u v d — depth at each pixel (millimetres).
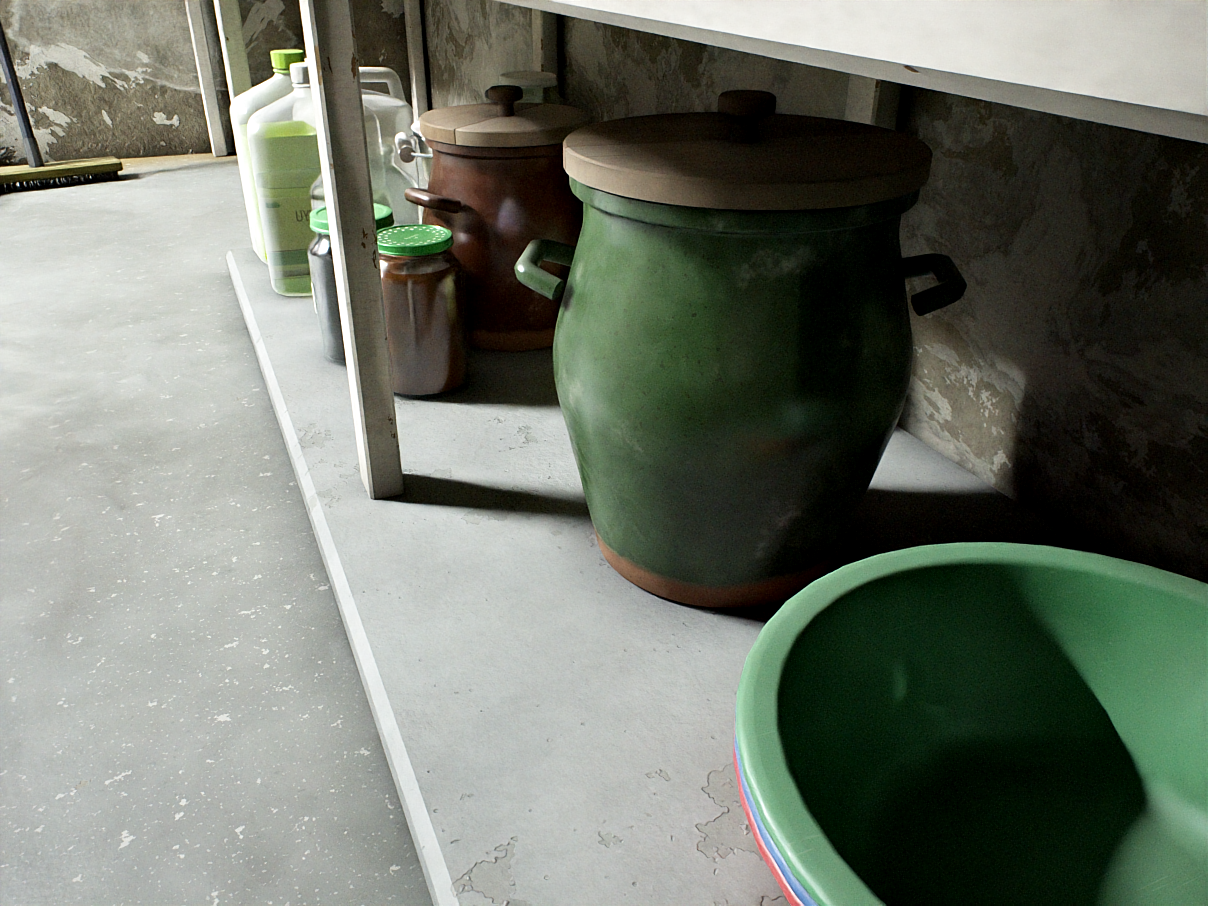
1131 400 751
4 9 2087
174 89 2273
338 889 563
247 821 605
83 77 2194
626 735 615
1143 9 98
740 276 594
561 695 646
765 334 601
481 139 1032
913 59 128
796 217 570
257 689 709
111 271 1557
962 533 823
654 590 736
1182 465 722
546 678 661
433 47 2361
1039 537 819
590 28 1523
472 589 749
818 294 602
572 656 681
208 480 975
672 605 733
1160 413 731
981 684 574
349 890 562
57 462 1006
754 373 607
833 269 602
